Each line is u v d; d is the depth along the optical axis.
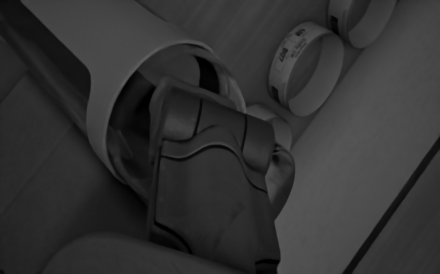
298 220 0.659
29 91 0.372
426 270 0.555
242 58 0.544
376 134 0.659
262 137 0.114
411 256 0.567
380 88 0.681
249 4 0.514
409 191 0.596
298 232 0.653
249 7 0.516
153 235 0.085
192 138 0.109
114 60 0.218
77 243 0.057
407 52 0.685
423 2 0.703
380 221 0.614
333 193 0.653
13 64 0.374
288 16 0.564
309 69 0.639
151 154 0.116
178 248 0.085
